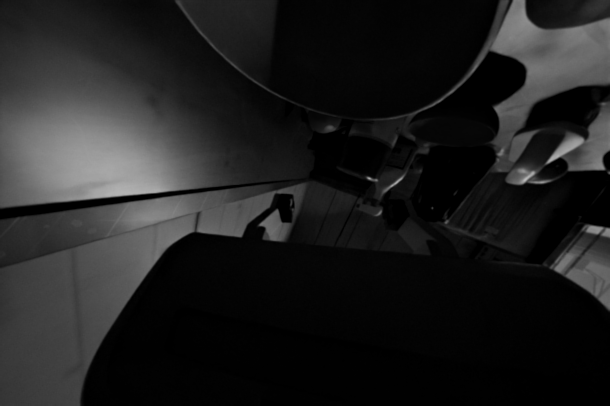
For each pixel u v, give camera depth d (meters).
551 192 1.545
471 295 0.059
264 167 0.434
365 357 0.053
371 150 0.188
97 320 0.156
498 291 0.058
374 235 2.026
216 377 0.050
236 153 0.288
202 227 0.272
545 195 1.561
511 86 0.185
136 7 0.104
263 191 0.492
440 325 0.054
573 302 0.053
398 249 1.993
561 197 1.533
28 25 0.072
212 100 0.195
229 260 0.079
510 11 0.123
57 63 0.084
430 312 0.057
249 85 0.249
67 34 0.083
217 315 0.065
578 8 0.075
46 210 0.101
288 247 0.082
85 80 0.096
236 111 0.244
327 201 2.076
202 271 0.077
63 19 0.080
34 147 0.087
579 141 0.181
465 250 1.825
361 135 0.193
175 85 0.148
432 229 0.088
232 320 0.064
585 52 0.128
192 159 0.201
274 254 0.079
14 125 0.079
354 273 0.069
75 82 0.092
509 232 1.693
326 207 2.093
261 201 0.514
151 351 0.056
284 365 0.053
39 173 0.092
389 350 0.053
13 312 0.100
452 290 0.061
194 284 0.073
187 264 0.080
